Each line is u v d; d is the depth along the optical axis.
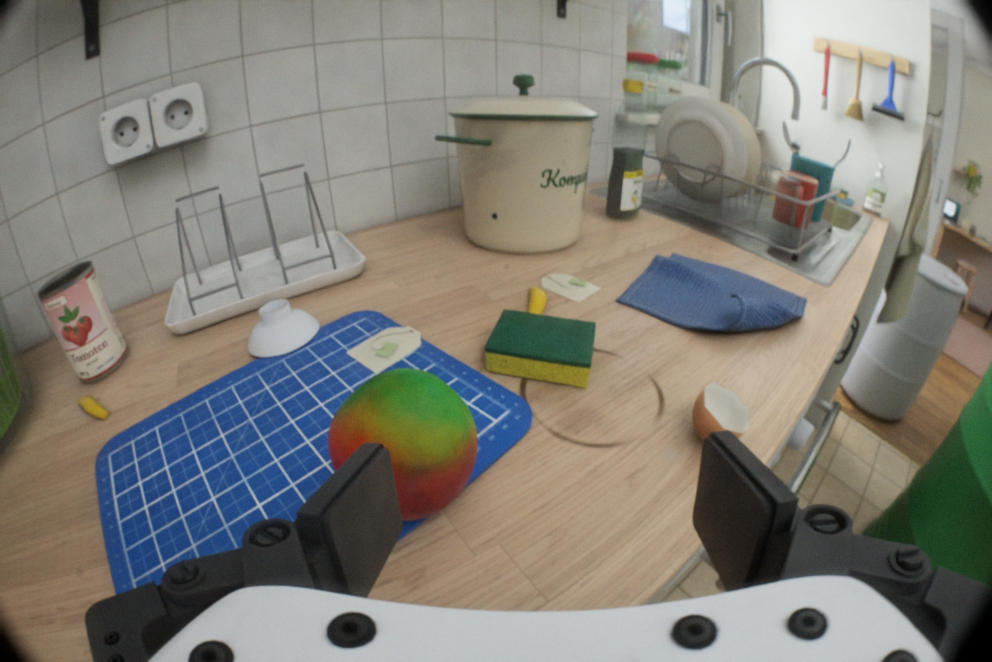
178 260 0.454
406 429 0.156
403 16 0.475
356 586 0.078
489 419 0.263
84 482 0.186
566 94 0.697
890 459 1.065
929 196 0.698
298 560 0.059
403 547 0.187
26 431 0.209
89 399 0.249
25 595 0.090
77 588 0.117
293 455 0.233
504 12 0.550
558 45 0.634
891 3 0.520
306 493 0.209
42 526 0.140
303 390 0.287
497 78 0.607
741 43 1.066
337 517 0.075
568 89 0.694
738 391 0.278
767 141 1.173
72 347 0.257
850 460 1.122
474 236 0.519
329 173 0.535
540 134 0.412
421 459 0.156
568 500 0.211
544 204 0.461
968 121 1.611
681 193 0.730
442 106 0.582
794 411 0.252
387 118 0.544
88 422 0.237
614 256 0.497
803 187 0.546
